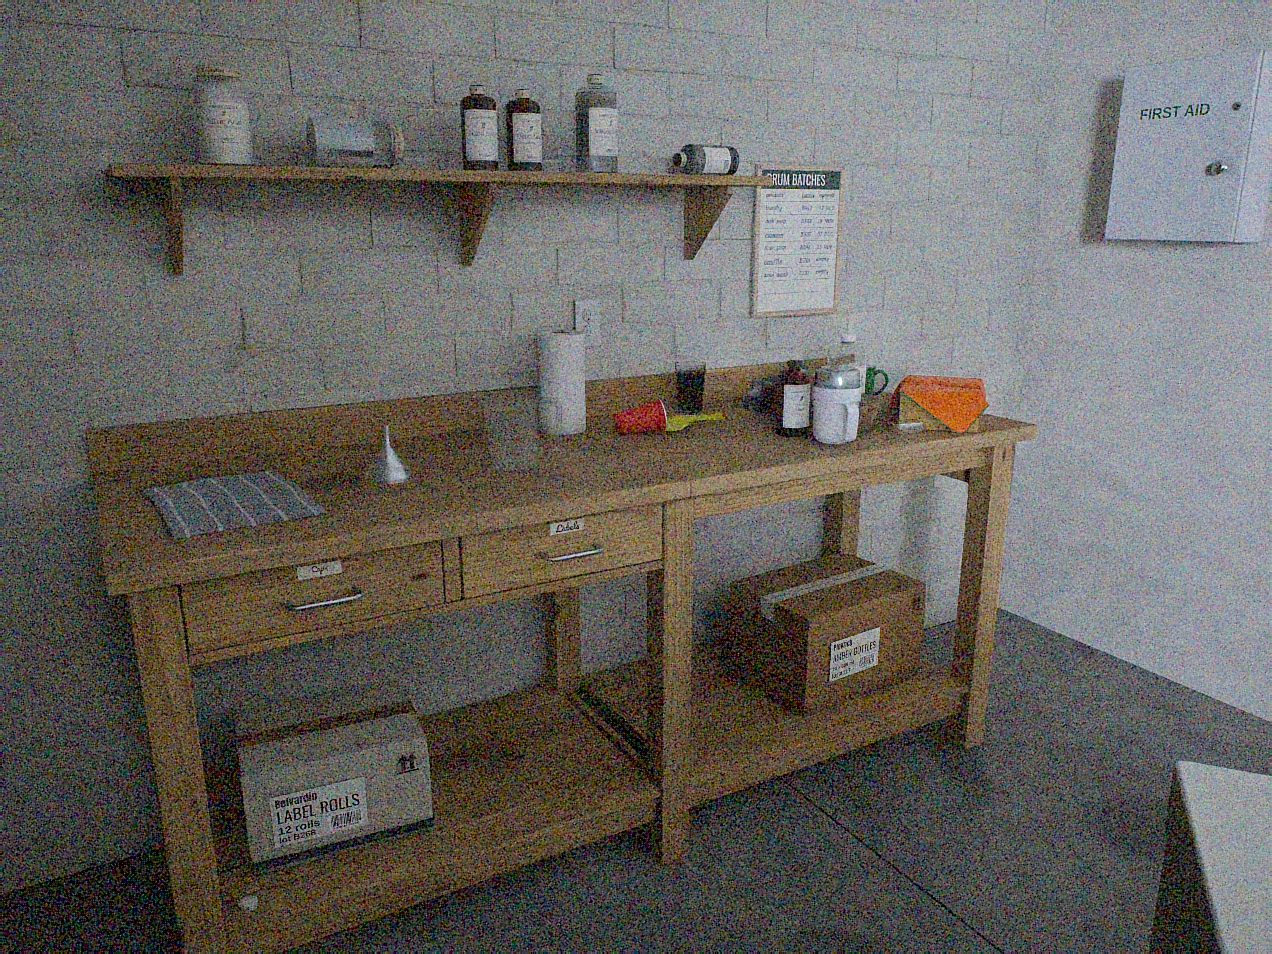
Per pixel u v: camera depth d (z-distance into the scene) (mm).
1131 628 3033
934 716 2503
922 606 2515
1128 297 2894
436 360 2223
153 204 1872
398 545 1592
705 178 2211
